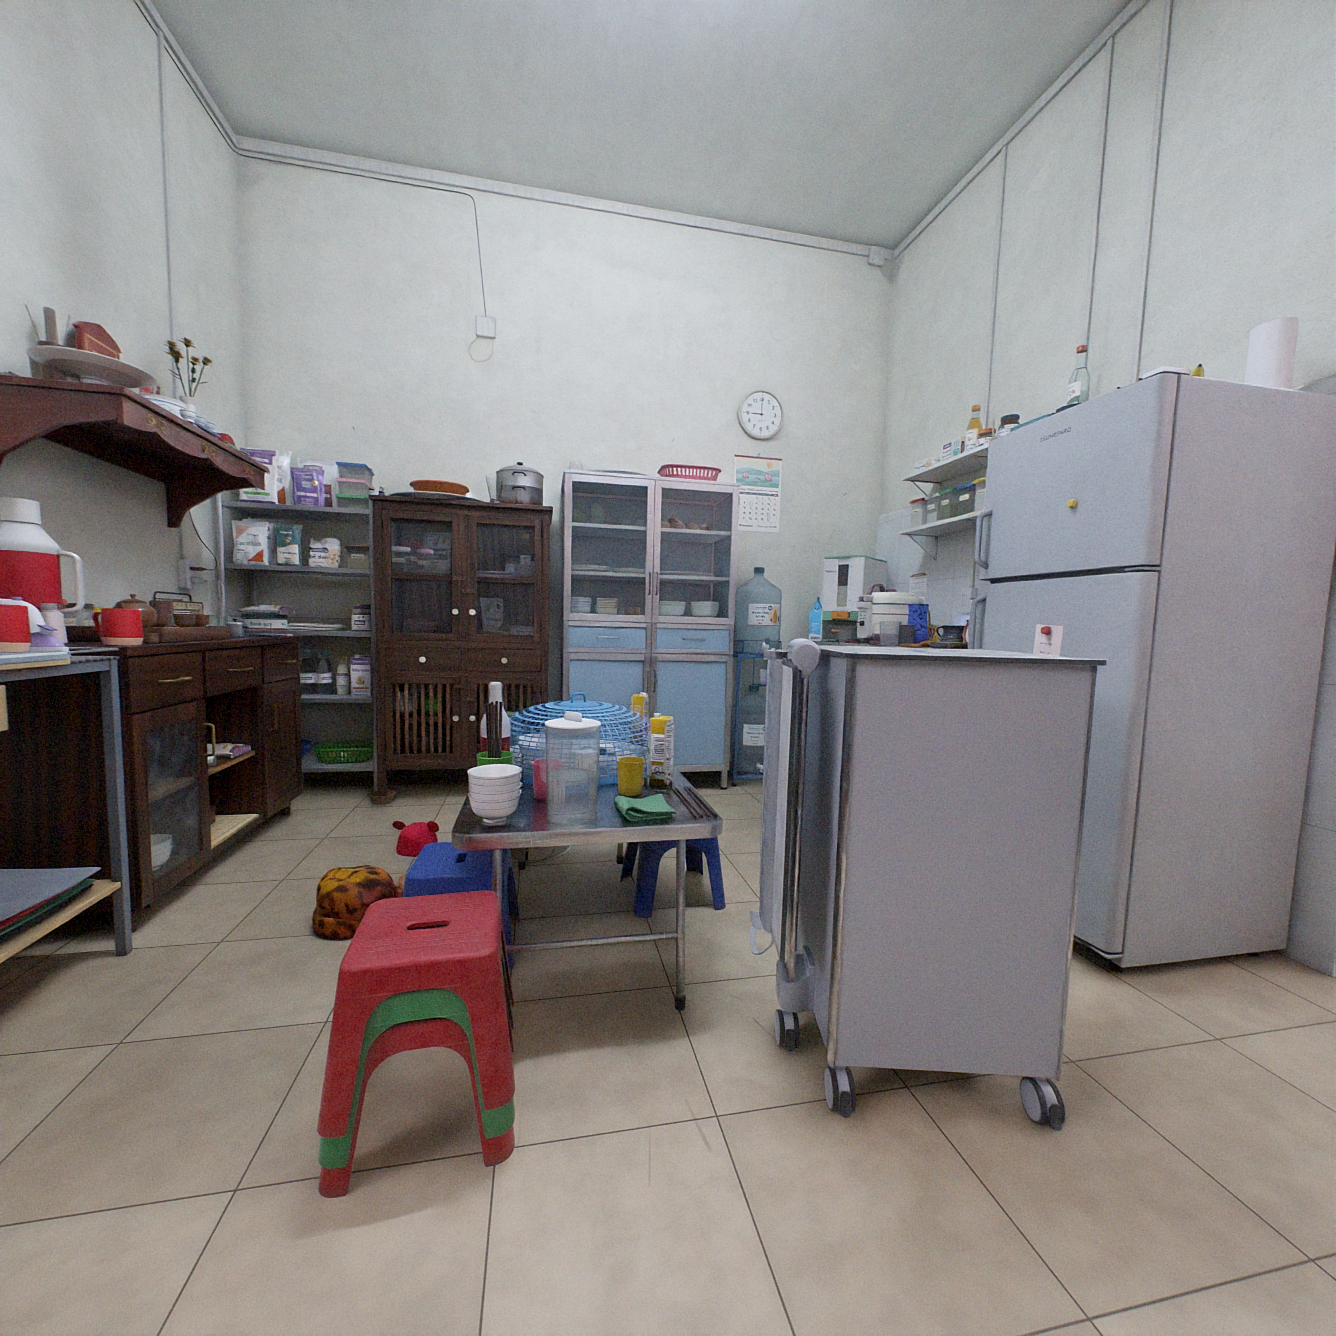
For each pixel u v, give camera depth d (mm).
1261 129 1779
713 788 3288
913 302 3448
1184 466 1445
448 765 2928
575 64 2481
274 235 2965
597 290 3304
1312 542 1551
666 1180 964
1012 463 1846
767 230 3469
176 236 2440
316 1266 823
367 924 1061
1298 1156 1039
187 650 1825
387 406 3139
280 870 2092
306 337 3033
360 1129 1045
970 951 1077
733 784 3331
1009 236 2740
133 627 1620
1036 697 1033
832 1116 1099
